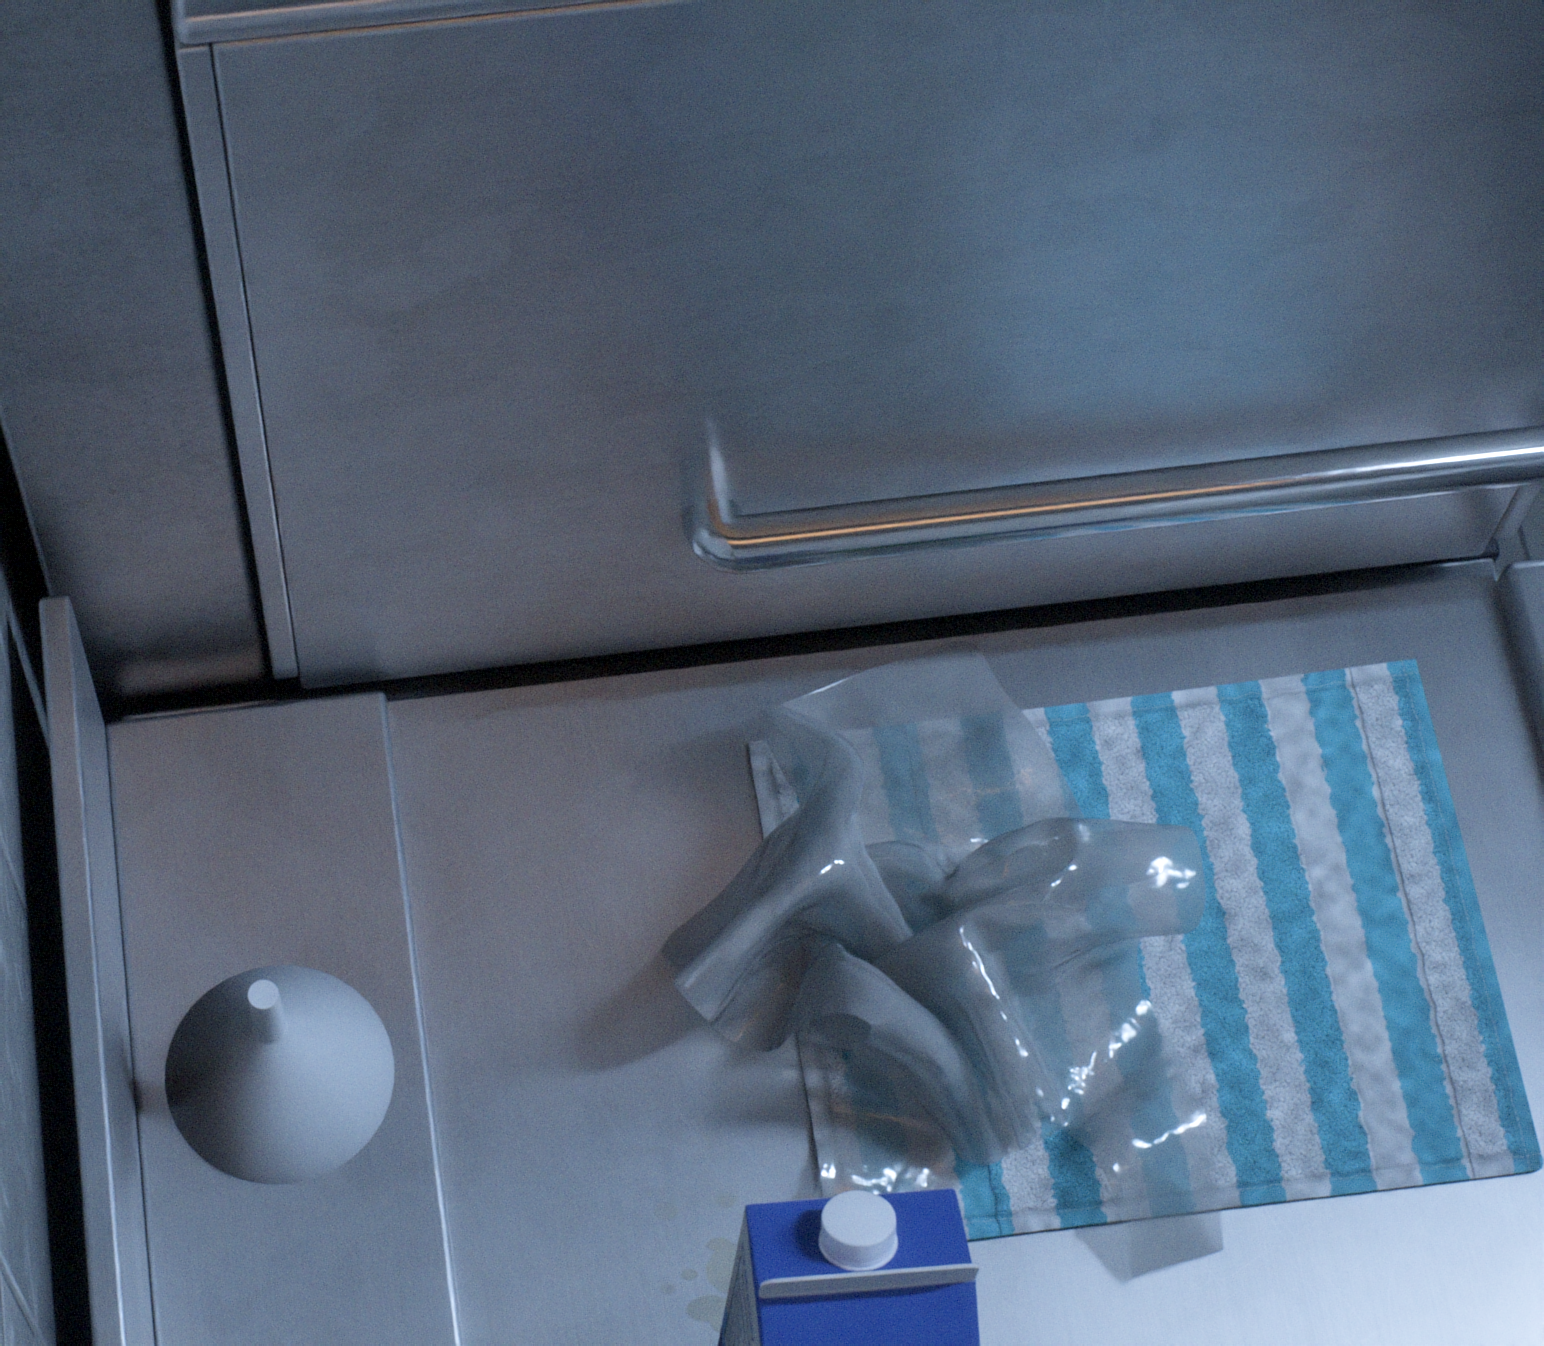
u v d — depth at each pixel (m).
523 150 1.314
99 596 1.634
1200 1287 1.596
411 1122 1.612
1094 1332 1.587
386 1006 1.637
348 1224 1.591
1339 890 1.676
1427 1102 1.630
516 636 1.697
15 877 1.496
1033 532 1.594
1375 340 1.534
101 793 1.630
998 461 1.594
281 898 1.661
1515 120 1.384
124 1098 1.559
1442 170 1.411
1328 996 1.653
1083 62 1.308
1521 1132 1.624
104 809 1.638
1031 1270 1.600
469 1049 1.646
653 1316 1.591
